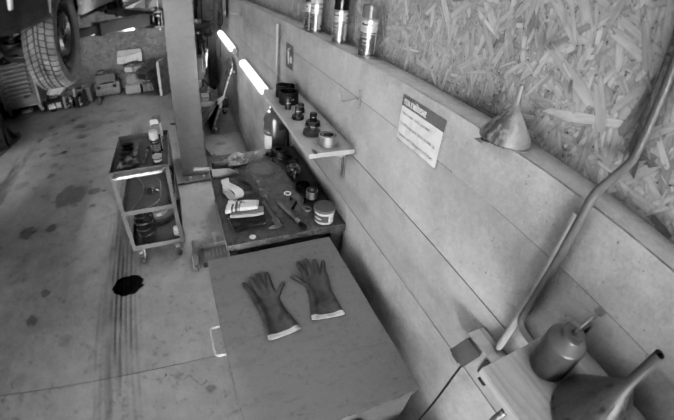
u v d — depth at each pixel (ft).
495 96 2.839
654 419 1.562
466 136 2.835
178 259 8.700
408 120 3.548
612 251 1.810
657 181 1.728
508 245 2.620
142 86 19.680
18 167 11.594
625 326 1.762
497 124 2.443
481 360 2.825
